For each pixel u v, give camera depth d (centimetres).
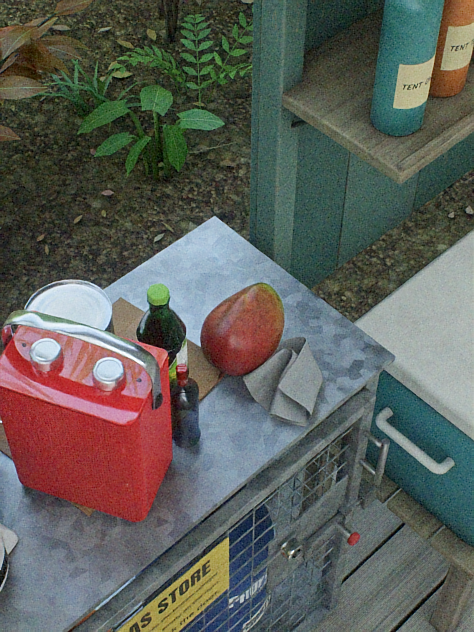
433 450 181.1
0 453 139.6
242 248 163.1
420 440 182.5
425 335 177.8
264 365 143.3
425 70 133.1
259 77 148.5
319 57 151.7
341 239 196.9
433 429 177.0
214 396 145.5
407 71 132.3
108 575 128.7
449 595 201.7
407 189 204.5
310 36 151.2
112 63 357.7
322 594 211.1
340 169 180.7
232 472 137.9
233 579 180.5
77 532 132.3
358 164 184.3
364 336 152.2
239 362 141.3
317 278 199.4
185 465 138.5
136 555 130.4
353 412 149.5
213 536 138.2
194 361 148.7
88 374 118.4
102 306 138.4
